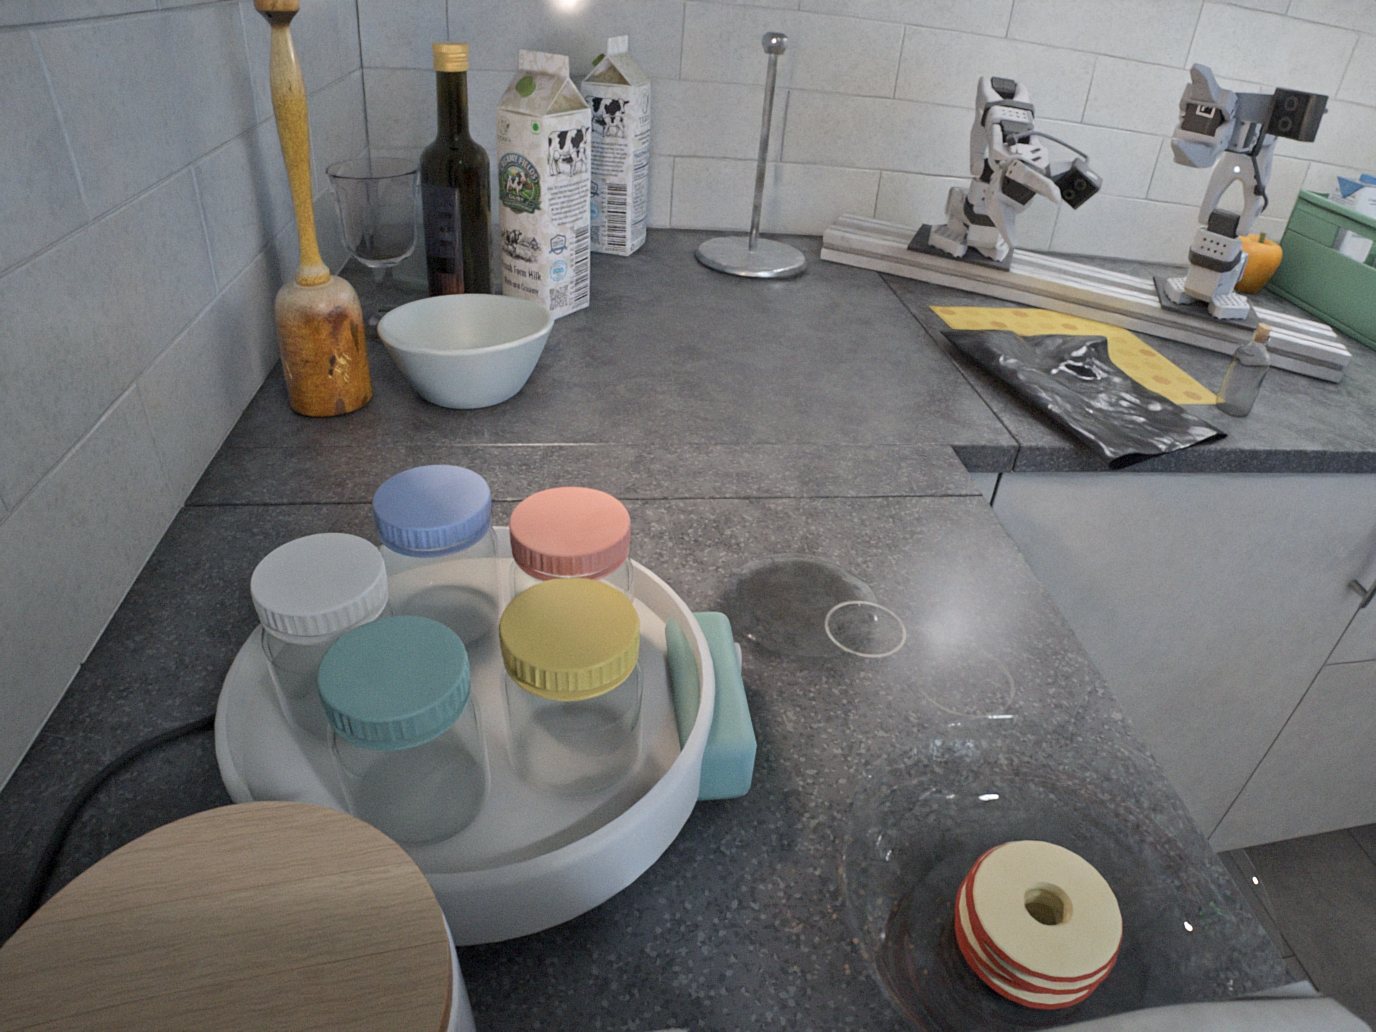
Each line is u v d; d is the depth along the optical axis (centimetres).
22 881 33.5
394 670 31.2
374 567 35.9
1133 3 113.2
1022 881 35.3
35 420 39.8
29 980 20.2
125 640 45.7
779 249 113.8
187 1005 20.3
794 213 123.1
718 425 74.2
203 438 60.1
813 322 96.5
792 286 105.8
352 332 66.5
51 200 40.7
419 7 98.4
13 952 20.7
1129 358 99.4
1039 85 118.1
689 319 93.3
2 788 36.9
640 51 106.6
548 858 32.1
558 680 32.7
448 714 31.0
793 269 108.5
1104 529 88.2
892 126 118.2
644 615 47.3
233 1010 20.4
